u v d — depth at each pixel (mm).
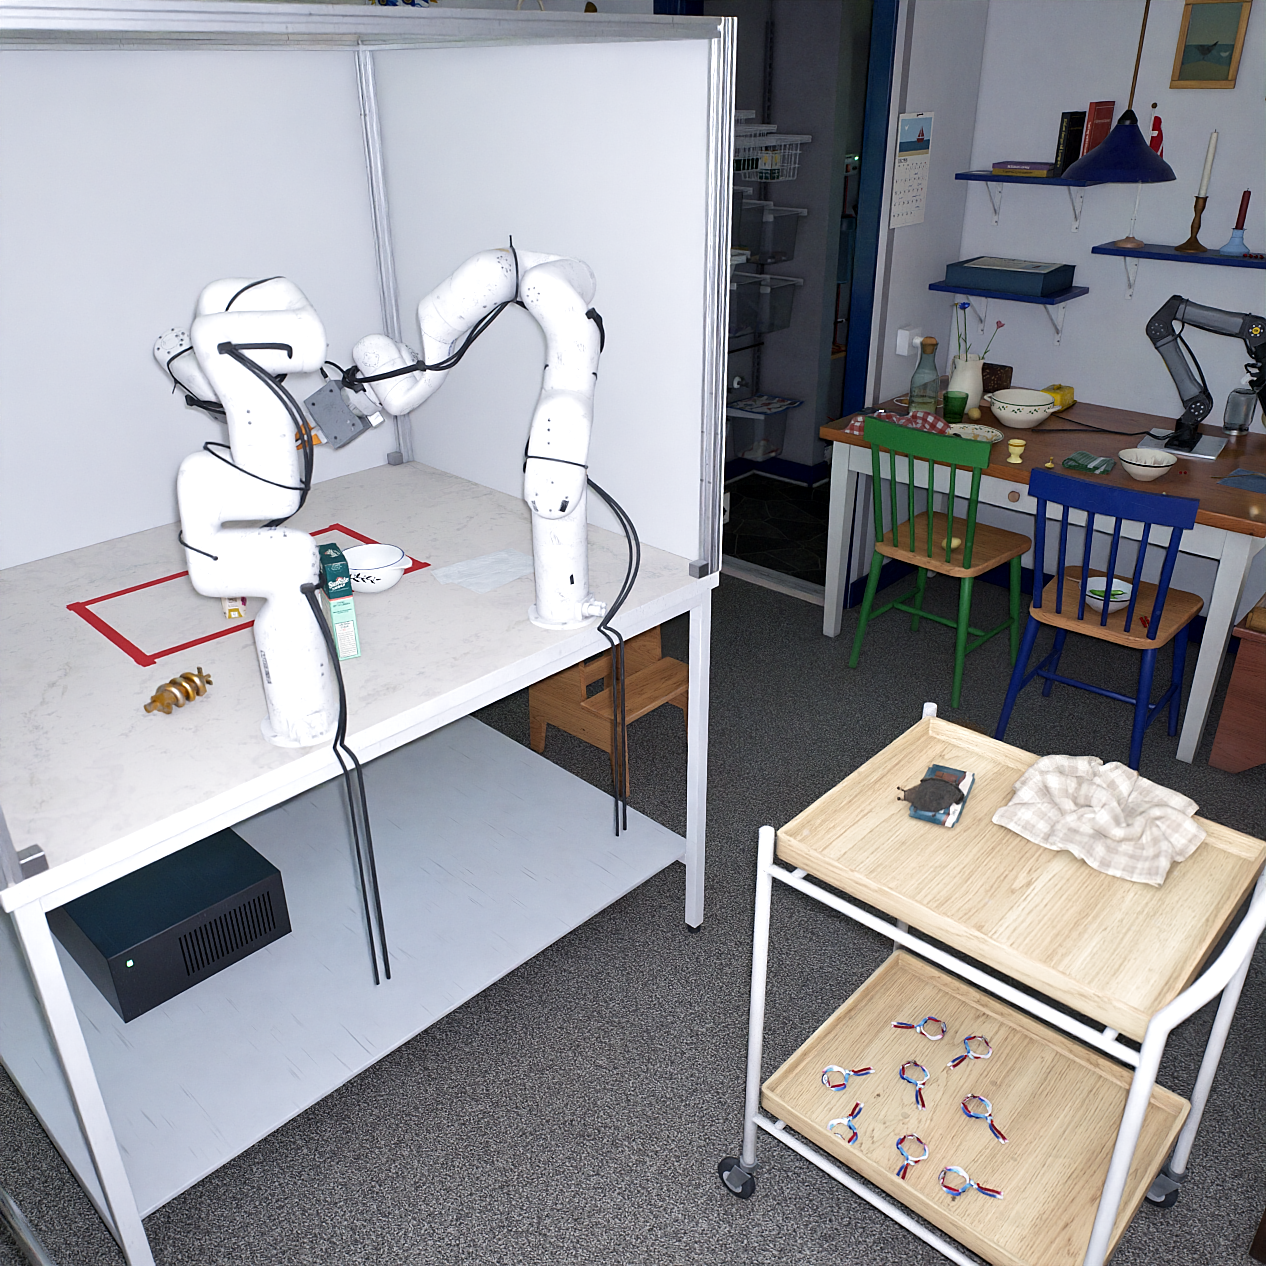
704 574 2156
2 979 2155
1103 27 3402
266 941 2225
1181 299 3218
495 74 2171
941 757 1846
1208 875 1571
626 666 3352
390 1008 2077
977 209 3851
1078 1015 2343
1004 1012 2012
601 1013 2362
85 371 2223
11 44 1939
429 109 2341
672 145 1926
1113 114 3464
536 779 2742
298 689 1603
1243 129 3247
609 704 3017
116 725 1689
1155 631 2871
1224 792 3052
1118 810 1624
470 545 2314
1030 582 4176
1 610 2058
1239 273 3379
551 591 1944
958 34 3520
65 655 1895
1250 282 3367
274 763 1592
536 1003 2390
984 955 1430
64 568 2230
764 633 3939
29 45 1959
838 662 3741
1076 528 3999
